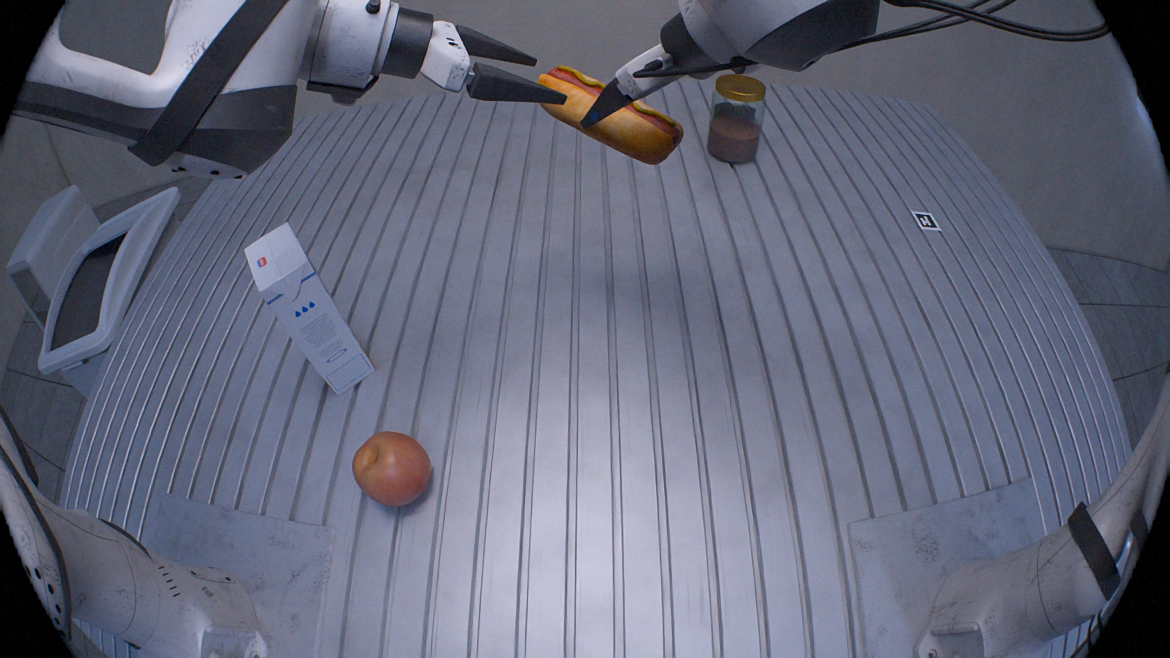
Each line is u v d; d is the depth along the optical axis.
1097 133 1.160
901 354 0.560
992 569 0.308
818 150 0.854
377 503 0.484
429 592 0.430
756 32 0.201
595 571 0.435
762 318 0.611
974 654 0.265
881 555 0.403
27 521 0.107
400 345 0.631
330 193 0.850
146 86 0.157
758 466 0.490
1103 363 0.501
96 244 0.933
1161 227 1.317
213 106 0.187
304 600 0.404
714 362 0.574
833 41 0.193
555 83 0.438
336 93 0.343
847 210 0.750
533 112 0.977
